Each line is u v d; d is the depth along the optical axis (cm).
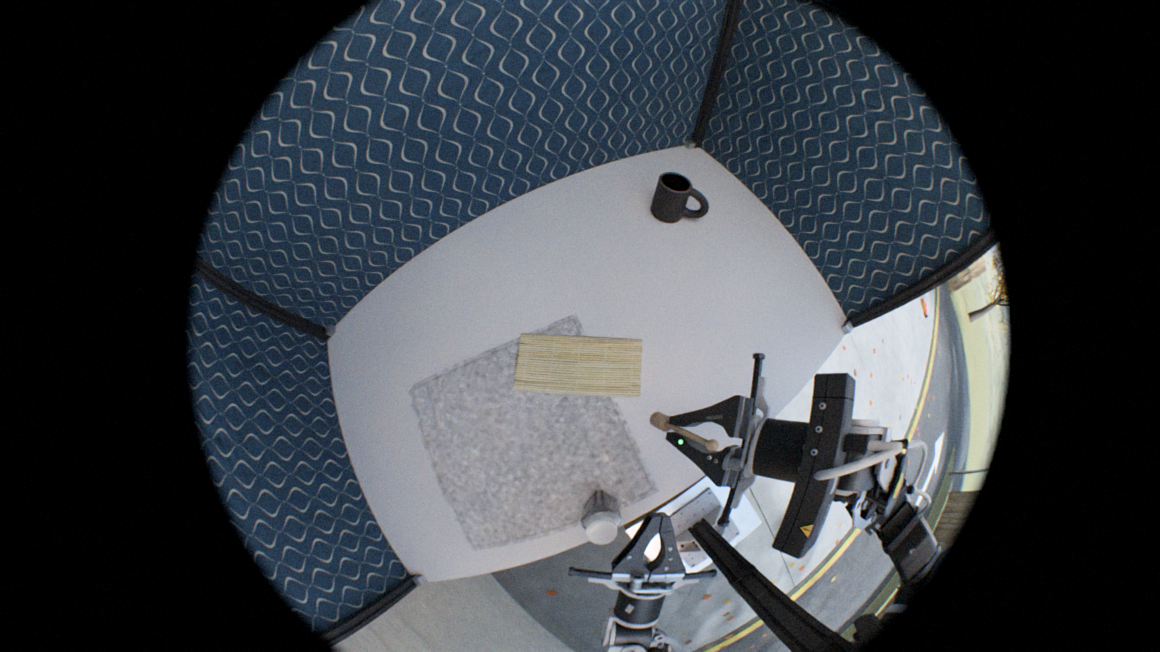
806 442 11.3
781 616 13.2
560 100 39.1
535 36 21.0
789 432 15.8
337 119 13.5
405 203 41.7
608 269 54.5
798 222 53.6
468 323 51.5
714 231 57.9
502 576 82.2
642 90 42.9
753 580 25.8
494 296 53.1
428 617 30.9
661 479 42.8
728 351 49.4
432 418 45.4
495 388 47.3
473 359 48.9
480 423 45.4
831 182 35.9
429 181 41.2
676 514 59.7
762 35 17.0
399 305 53.1
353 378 47.7
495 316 51.8
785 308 52.2
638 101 46.3
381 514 37.9
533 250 56.2
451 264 55.8
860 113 15.0
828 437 9.9
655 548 57.4
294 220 20.7
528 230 57.9
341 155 20.5
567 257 55.5
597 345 48.8
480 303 52.7
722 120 52.6
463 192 49.9
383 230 43.1
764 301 52.6
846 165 28.7
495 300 52.8
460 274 54.9
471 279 54.4
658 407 46.7
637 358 48.2
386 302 53.5
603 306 52.2
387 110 20.2
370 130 21.2
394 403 46.4
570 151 55.2
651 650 13.7
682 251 56.0
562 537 39.5
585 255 55.6
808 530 8.3
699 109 53.9
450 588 51.6
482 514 40.1
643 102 47.0
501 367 48.5
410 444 44.0
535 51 24.6
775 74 25.8
